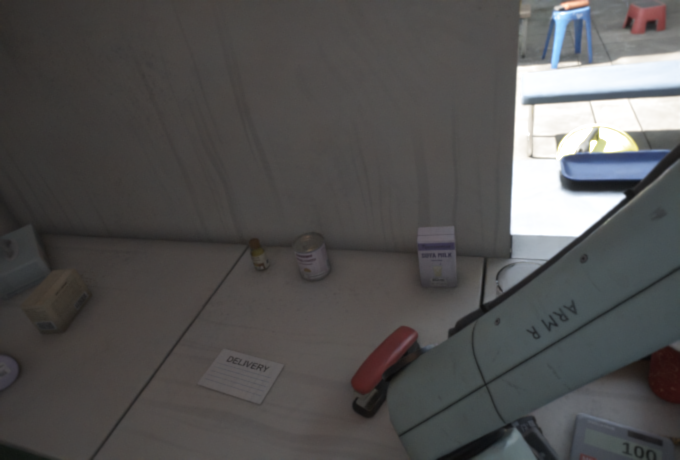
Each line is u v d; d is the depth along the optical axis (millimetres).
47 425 729
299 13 704
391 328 760
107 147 1011
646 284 185
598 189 969
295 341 777
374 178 839
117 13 803
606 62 3999
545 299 221
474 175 773
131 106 919
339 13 685
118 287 1007
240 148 895
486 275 821
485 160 751
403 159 797
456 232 853
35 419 744
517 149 3032
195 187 999
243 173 931
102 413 728
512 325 237
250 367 745
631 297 190
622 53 4104
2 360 807
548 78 2786
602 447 527
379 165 819
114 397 750
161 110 901
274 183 921
